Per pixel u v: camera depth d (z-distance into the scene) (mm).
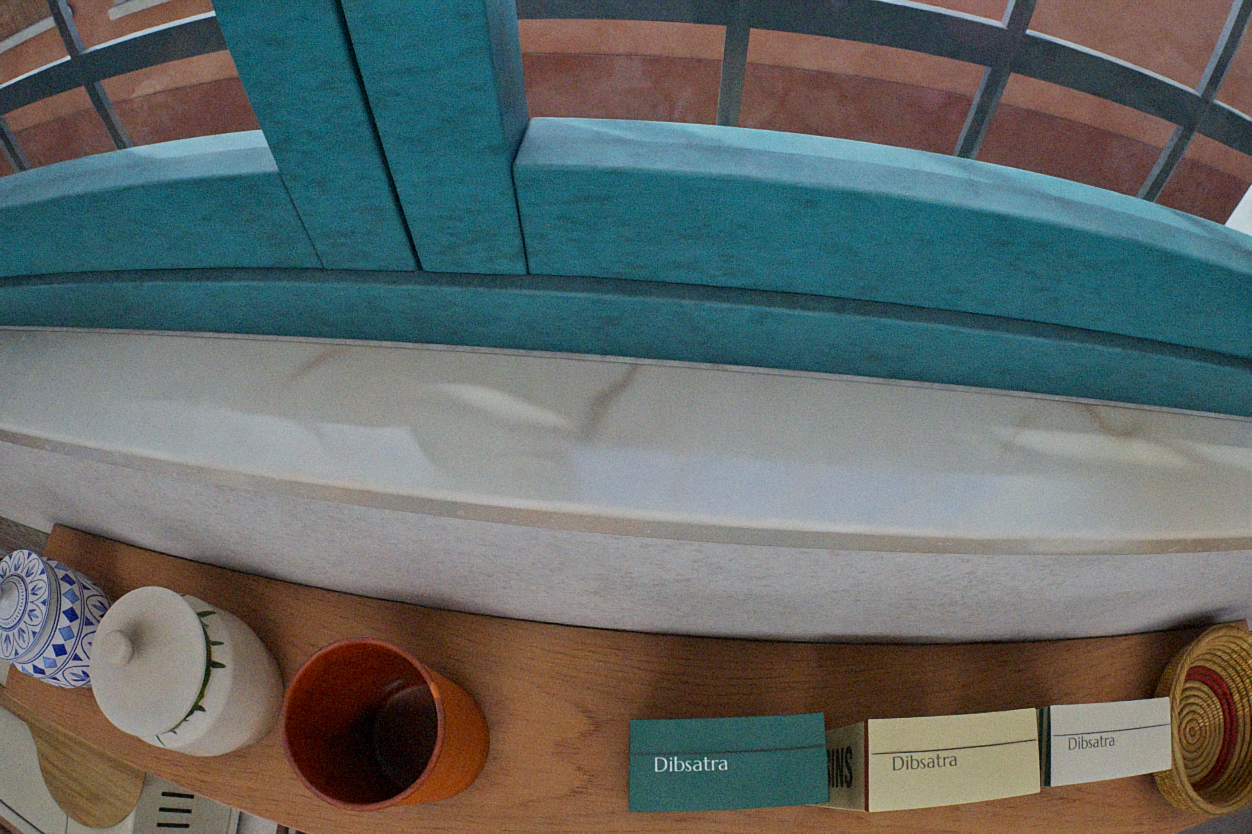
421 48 168
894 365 267
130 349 290
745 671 495
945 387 274
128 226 236
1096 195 207
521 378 276
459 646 506
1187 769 394
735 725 339
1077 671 474
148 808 722
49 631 381
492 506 248
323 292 261
